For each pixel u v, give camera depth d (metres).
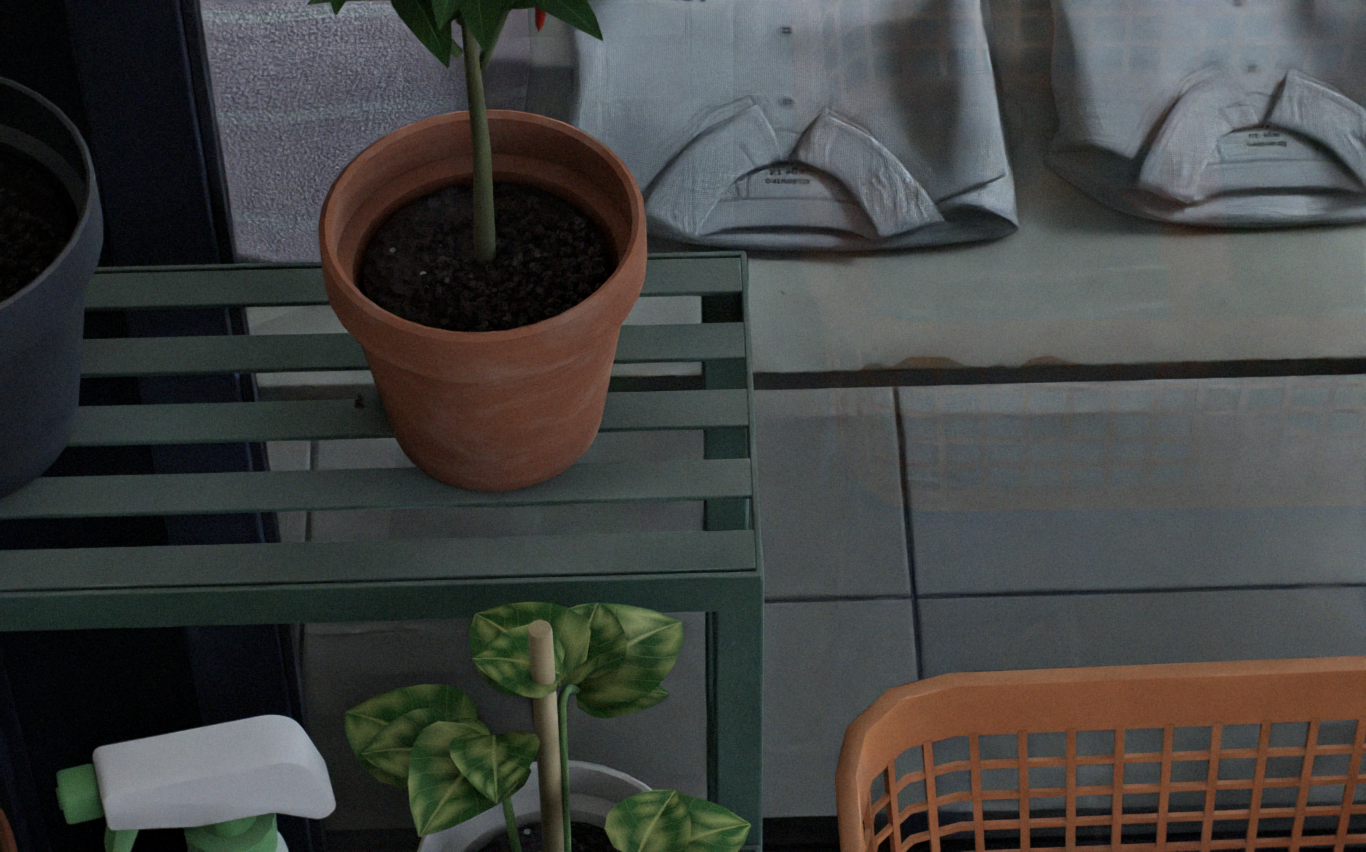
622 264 1.334
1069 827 1.755
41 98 1.373
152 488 1.408
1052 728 1.704
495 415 1.356
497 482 1.398
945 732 1.700
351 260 1.369
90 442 1.425
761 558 1.384
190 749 1.295
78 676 1.905
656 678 1.332
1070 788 1.734
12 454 1.382
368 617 1.389
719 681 1.427
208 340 1.461
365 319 1.324
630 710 1.332
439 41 1.231
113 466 1.778
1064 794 1.738
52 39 1.564
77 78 1.582
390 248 1.371
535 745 1.306
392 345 1.324
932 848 1.754
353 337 1.462
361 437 1.427
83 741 1.949
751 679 1.427
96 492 1.407
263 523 1.750
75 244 1.322
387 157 1.383
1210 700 1.695
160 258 1.595
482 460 1.384
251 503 1.403
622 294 1.335
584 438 1.405
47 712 1.928
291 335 1.463
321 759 1.330
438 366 1.322
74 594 1.373
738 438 1.555
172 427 1.429
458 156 1.402
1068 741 1.710
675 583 1.379
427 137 1.389
